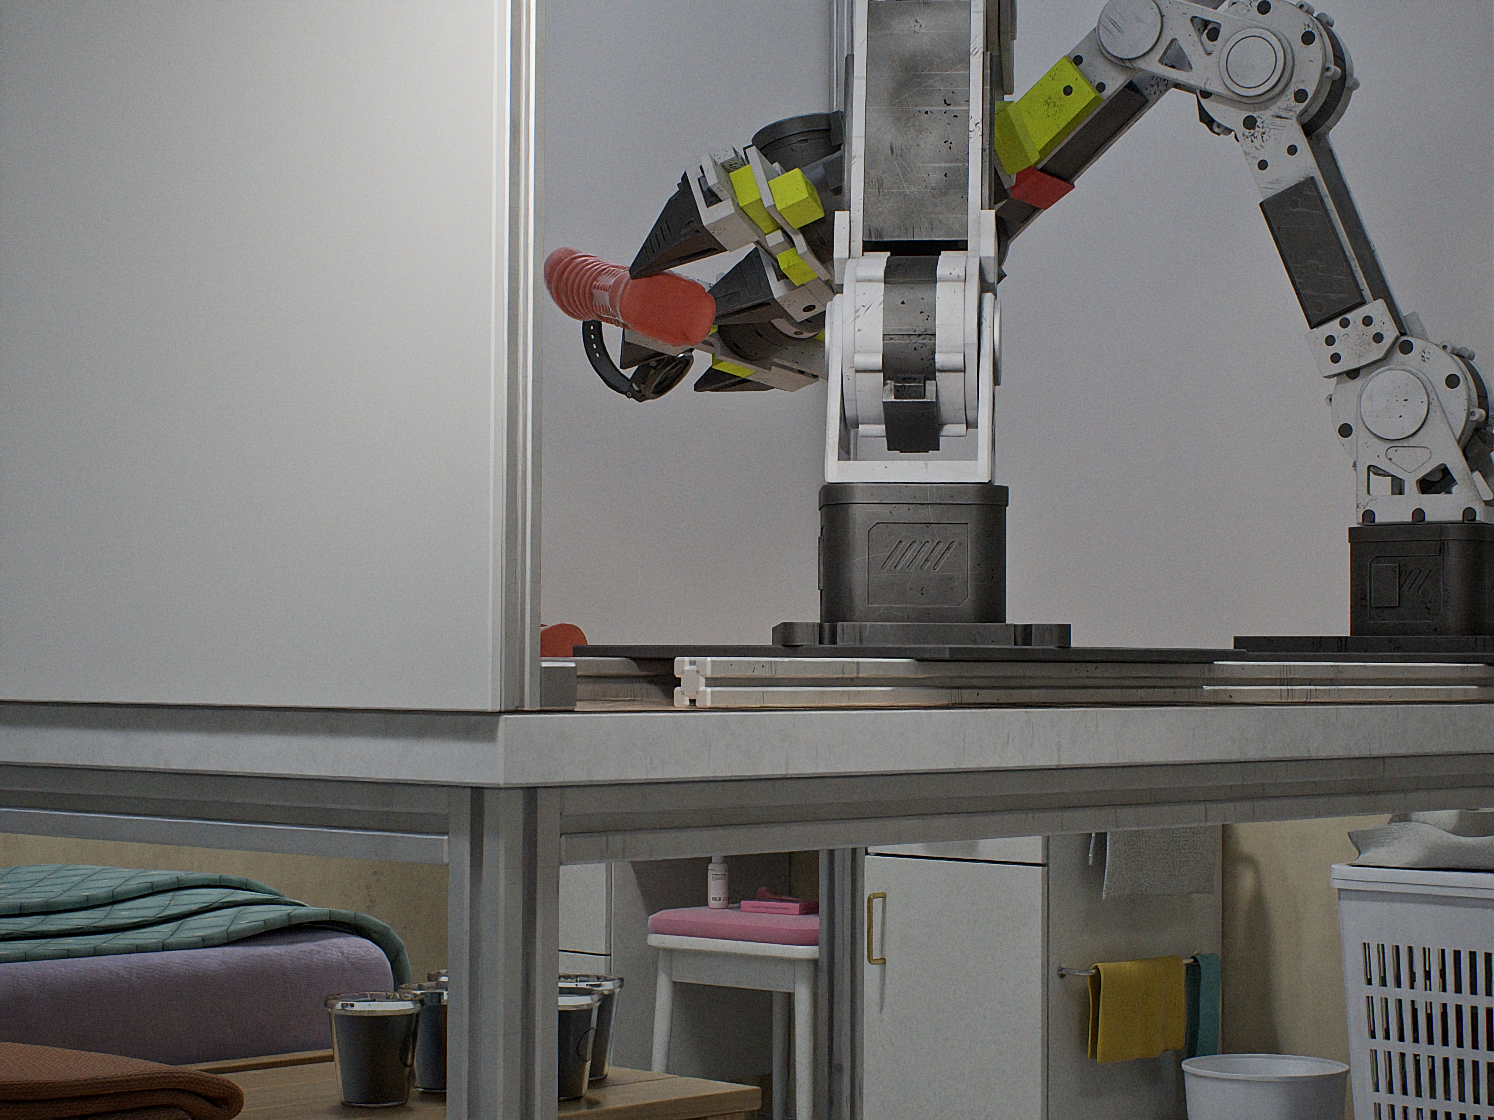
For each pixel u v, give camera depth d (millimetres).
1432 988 4015
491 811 1106
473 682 1091
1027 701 1340
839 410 1412
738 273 1845
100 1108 2387
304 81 1166
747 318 1856
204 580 1200
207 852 5311
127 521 1235
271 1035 3029
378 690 1127
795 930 4700
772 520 2713
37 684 1275
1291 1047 4605
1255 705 1456
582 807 1133
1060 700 1358
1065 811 1356
